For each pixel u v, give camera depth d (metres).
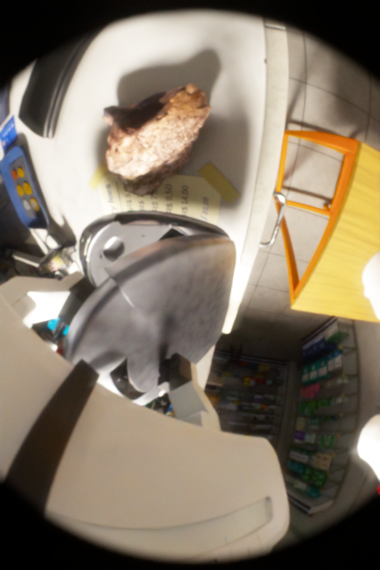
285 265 1.278
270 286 1.516
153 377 0.097
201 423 0.060
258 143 0.094
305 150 0.602
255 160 0.106
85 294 0.063
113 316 0.059
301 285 0.367
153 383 0.102
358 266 0.245
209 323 0.124
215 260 0.095
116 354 0.066
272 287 1.518
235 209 0.146
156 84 0.064
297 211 0.910
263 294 1.630
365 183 0.134
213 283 0.102
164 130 0.073
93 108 0.079
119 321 0.062
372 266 0.215
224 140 0.099
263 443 0.064
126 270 0.057
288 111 0.461
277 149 0.105
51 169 0.136
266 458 0.053
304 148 0.595
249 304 1.819
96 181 0.148
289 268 0.478
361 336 1.212
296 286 0.424
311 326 1.837
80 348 0.052
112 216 0.113
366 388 0.865
